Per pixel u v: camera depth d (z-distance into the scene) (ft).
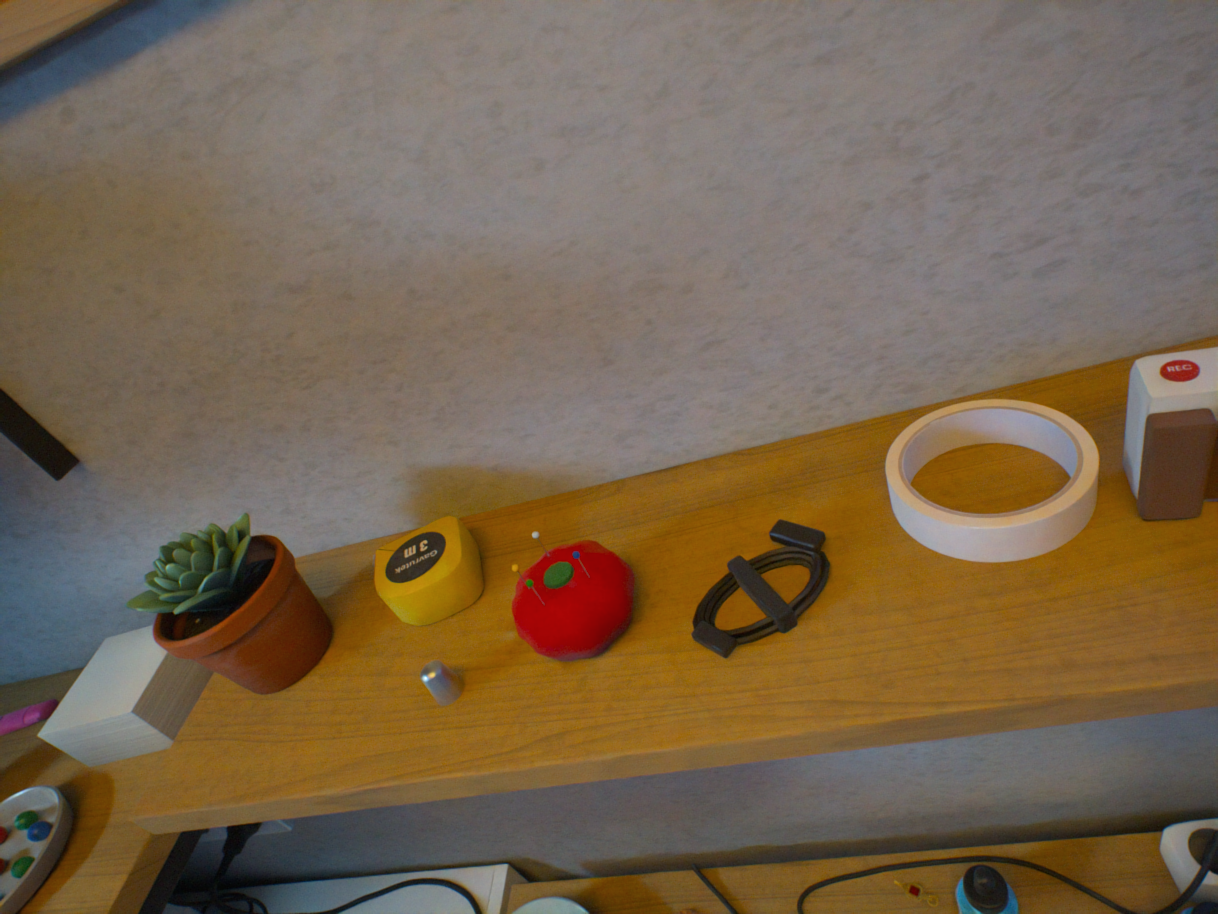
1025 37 0.997
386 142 1.140
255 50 1.065
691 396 1.421
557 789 2.554
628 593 1.188
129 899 1.507
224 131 1.144
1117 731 2.101
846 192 1.147
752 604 1.178
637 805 2.598
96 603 1.992
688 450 1.511
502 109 1.098
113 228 1.263
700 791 2.499
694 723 1.051
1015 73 1.026
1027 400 1.306
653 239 1.217
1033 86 1.035
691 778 2.441
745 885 2.466
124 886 1.504
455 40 1.041
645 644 1.195
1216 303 1.231
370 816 2.797
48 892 1.560
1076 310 1.255
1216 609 0.909
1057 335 1.288
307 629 1.425
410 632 1.430
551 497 1.606
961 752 2.228
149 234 1.266
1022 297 1.245
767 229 1.194
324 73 1.080
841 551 1.196
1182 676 0.865
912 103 1.059
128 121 1.143
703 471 1.484
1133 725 2.076
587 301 1.300
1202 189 1.112
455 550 1.407
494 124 1.113
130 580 1.916
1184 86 1.023
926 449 1.259
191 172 1.190
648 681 1.137
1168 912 1.924
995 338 1.299
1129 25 0.980
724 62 1.039
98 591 1.956
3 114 1.147
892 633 1.047
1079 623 0.959
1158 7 0.965
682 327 1.323
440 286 1.298
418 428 1.516
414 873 3.018
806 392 1.399
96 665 1.877
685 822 2.664
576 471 1.568
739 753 1.030
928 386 1.374
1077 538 1.056
